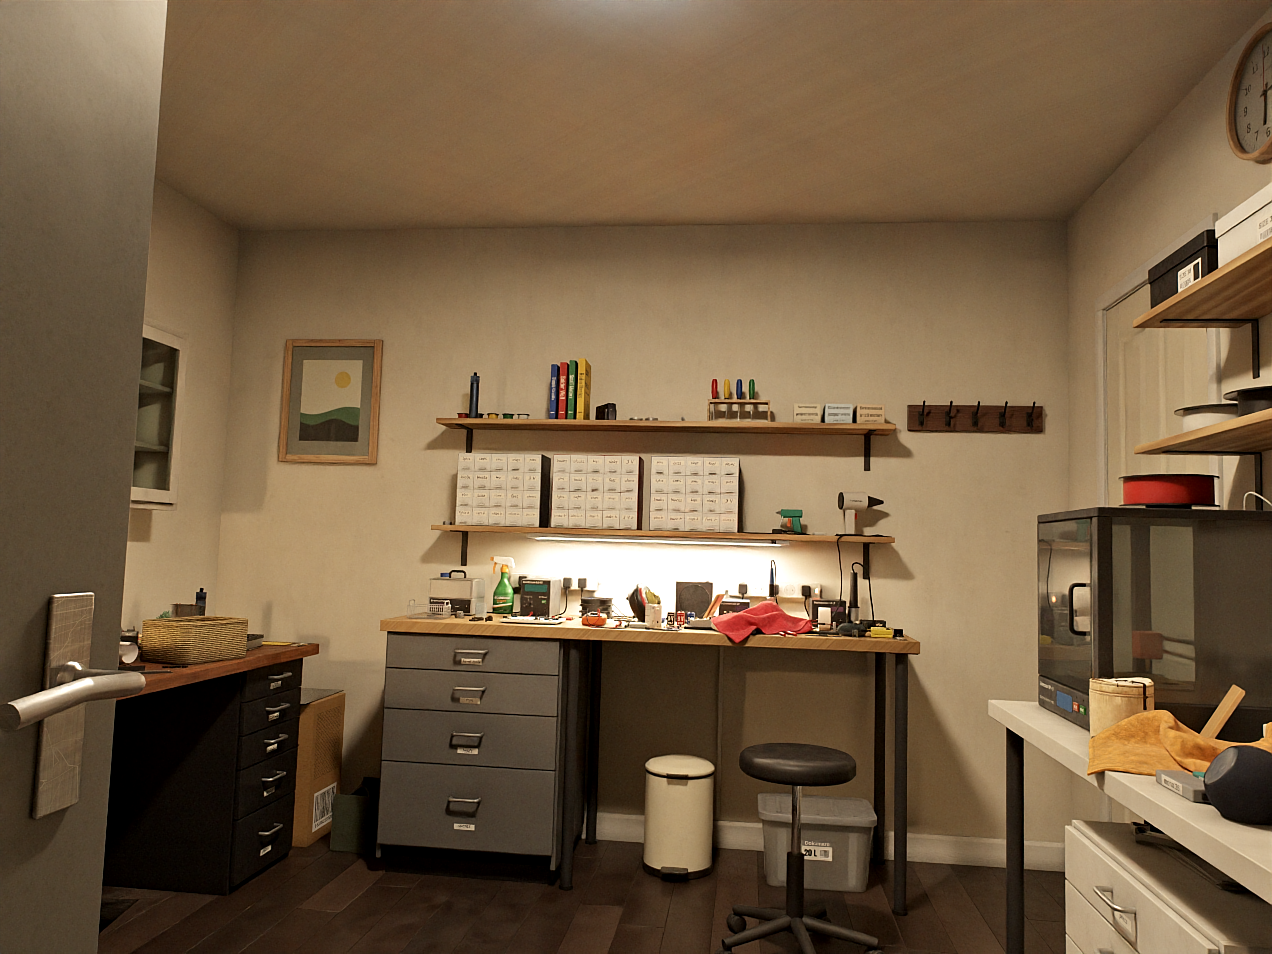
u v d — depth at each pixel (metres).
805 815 3.151
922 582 3.572
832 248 3.721
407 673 3.187
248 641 3.142
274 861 3.267
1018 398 3.586
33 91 0.613
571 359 3.814
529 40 2.451
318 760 3.509
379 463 3.876
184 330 3.663
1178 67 2.487
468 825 3.118
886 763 3.533
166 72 2.679
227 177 3.444
